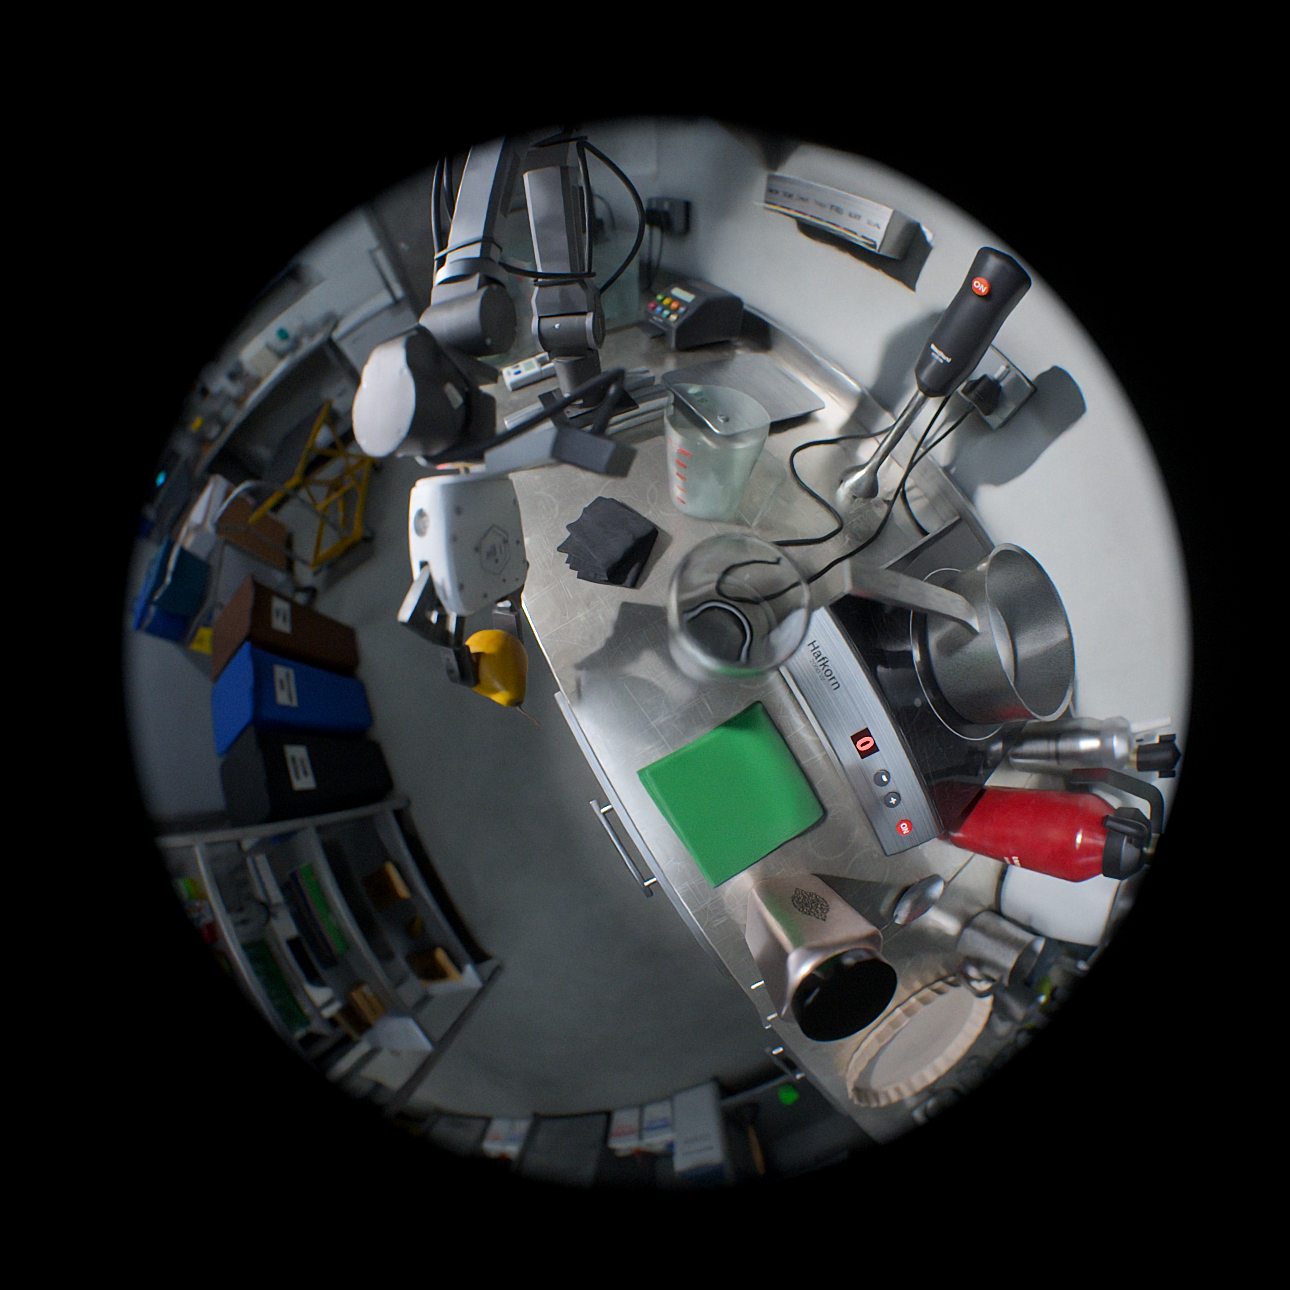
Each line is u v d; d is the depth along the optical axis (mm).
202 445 756
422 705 1264
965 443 324
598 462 173
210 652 1325
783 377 470
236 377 708
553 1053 874
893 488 435
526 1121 668
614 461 176
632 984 993
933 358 190
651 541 401
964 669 242
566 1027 924
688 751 349
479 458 197
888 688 291
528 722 1247
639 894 1095
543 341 298
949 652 259
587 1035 914
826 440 448
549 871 1115
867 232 169
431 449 163
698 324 460
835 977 149
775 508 422
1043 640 238
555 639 384
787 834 324
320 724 932
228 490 881
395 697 1272
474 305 127
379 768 1141
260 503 849
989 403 222
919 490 437
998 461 288
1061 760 234
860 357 390
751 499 425
